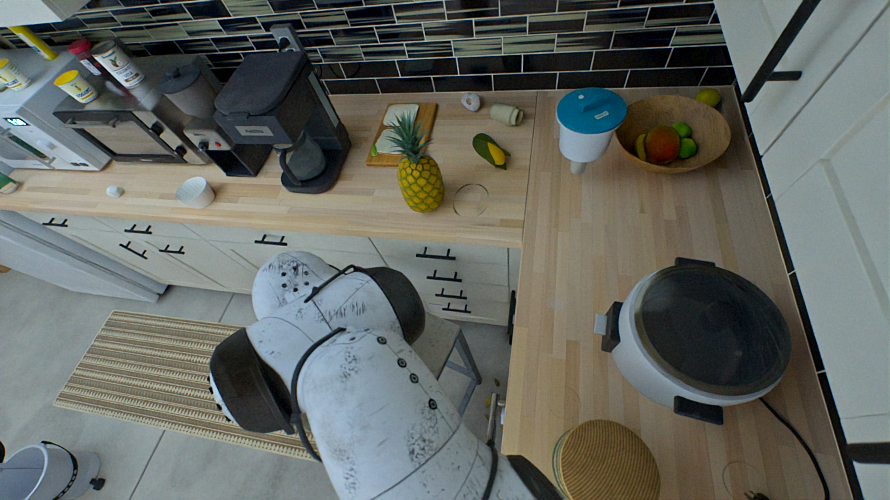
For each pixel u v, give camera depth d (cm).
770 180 37.2
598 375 74.1
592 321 79.8
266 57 95.2
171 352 198.9
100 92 117.5
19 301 237.1
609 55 106.2
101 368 200.9
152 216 121.1
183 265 172.7
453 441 25.8
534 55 110.3
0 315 233.6
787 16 38.0
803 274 31.6
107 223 142.0
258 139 93.8
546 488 26.2
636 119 101.5
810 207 31.5
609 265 85.7
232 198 118.3
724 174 93.1
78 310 225.2
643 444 53.6
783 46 31.9
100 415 186.9
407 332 36.9
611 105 77.0
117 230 146.8
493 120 117.0
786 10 38.3
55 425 188.7
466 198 102.7
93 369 201.4
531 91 121.1
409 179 89.7
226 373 29.4
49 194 135.4
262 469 161.8
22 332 223.6
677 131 96.0
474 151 111.4
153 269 191.1
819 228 30.3
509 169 105.6
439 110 123.8
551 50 108.0
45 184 139.1
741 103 101.9
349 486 23.9
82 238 166.5
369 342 26.9
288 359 30.1
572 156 84.4
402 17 107.3
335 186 113.5
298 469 159.5
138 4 119.0
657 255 85.0
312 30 116.2
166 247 149.9
